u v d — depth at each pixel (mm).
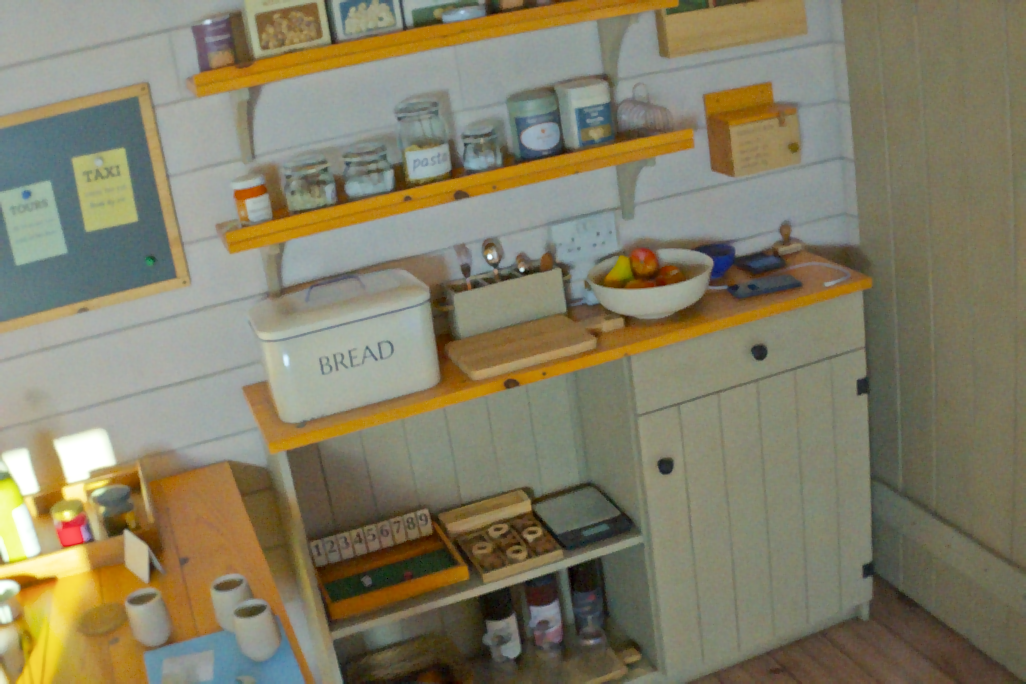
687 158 2810
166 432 2556
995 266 2421
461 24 2339
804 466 2753
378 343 2357
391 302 2343
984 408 2567
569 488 2920
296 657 1861
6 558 2199
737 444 2670
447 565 2628
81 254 2387
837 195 2980
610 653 2839
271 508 2684
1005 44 2221
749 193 2890
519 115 2505
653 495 2629
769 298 2629
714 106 2784
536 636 2904
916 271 2692
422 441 2755
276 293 2531
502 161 2527
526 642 2982
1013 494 2538
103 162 2355
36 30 2248
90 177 2353
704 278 2562
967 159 2427
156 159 2385
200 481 2525
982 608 2729
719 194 2862
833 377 2715
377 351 2361
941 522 2797
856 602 2929
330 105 2495
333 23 2362
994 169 2348
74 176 2342
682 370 2570
